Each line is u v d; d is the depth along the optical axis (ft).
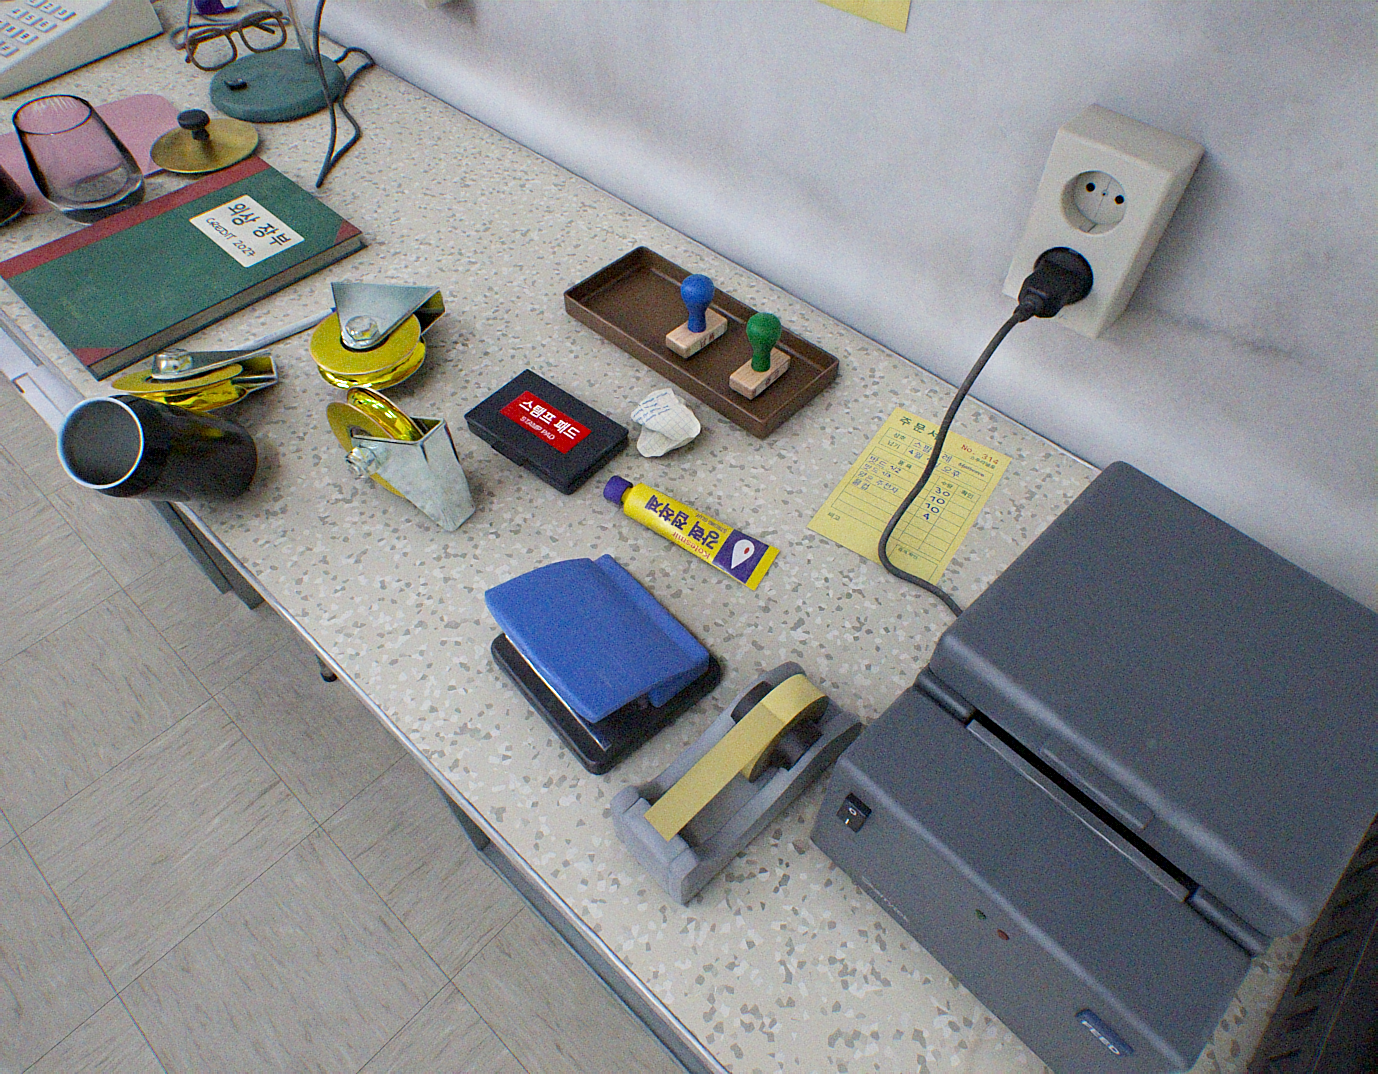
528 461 2.158
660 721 1.742
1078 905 1.208
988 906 1.235
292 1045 3.588
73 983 3.716
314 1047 3.585
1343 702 1.258
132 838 4.082
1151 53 1.586
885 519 2.111
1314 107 1.468
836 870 1.619
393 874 4.002
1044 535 1.440
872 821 1.365
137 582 4.936
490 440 2.214
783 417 2.268
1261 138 1.547
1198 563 1.403
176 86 3.330
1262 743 1.219
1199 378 1.897
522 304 2.577
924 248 2.196
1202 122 1.596
